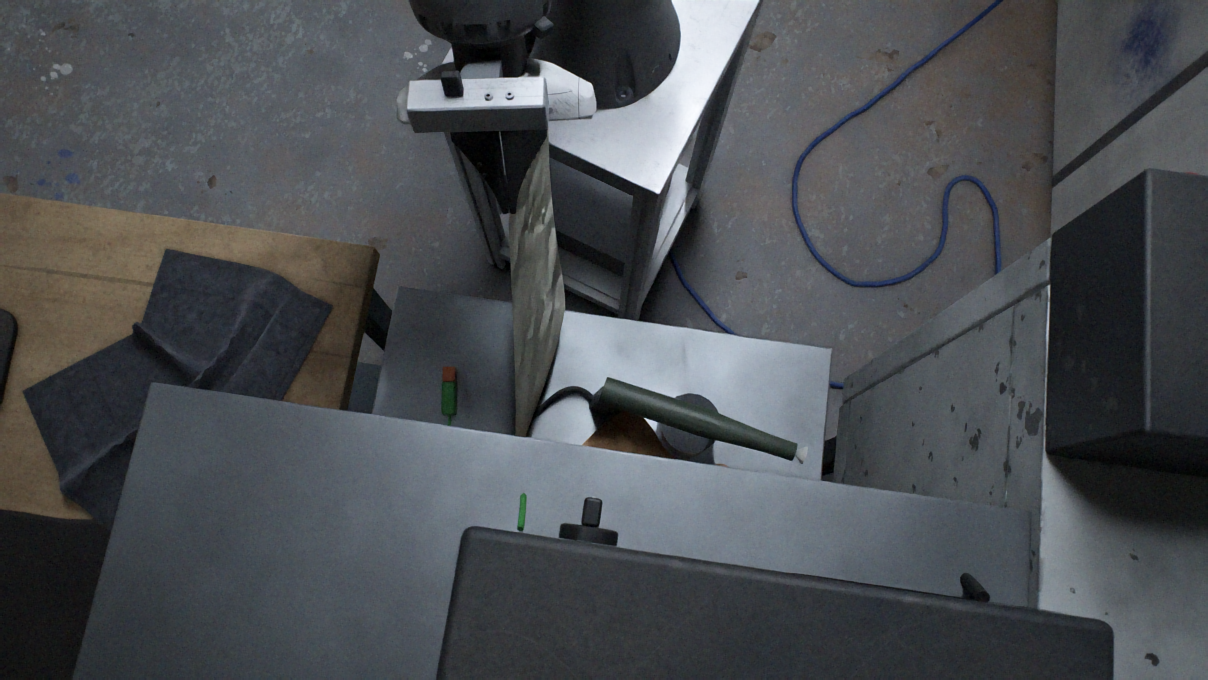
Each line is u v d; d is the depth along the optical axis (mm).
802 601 413
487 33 575
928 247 2145
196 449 554
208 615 532
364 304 1178
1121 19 1966
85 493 1099
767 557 542
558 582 414
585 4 1123
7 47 2246
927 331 996
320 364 1150
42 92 2219
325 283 1175
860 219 2160
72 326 1159
